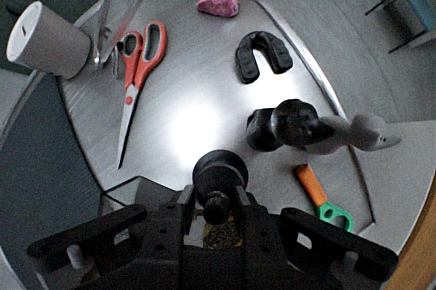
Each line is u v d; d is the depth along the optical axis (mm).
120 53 194
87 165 209
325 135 85
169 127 202
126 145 206
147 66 191
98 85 208
